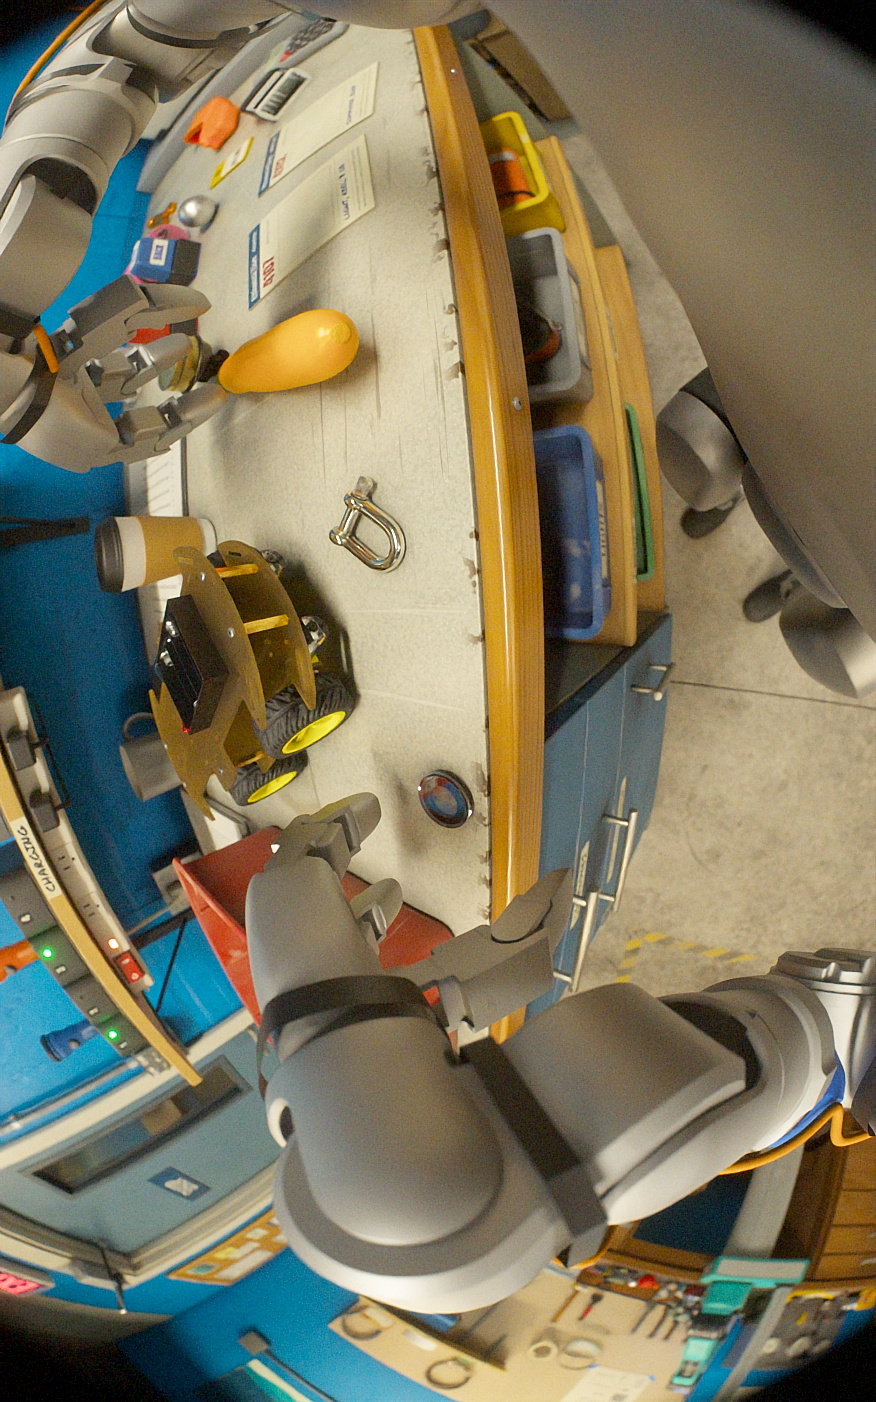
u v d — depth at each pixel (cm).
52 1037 30.5
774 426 5.0
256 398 27.0
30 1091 33.5
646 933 119.4
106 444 16.9
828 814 77.4
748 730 88.3
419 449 20.3
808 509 8.2
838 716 72.6
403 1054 7.3
